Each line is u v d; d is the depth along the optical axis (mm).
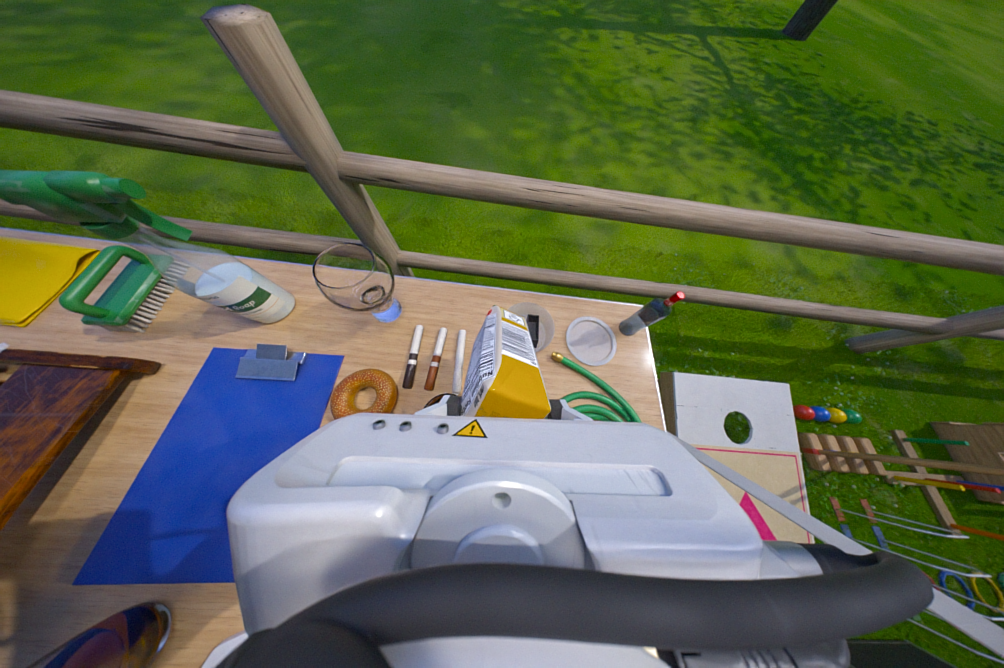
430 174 617
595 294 1448
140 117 552
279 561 65
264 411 368
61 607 270
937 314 1700
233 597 288
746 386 1035
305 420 369
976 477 1203
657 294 1075
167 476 324
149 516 306
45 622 265
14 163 1361
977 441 1210
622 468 101
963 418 1385
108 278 428
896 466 1221
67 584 278
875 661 823
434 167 632
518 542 72
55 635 262
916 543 1083
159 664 262
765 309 1114
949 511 1158
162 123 557
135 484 317
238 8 412
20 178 199
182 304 424
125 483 319
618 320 513
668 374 1050
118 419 346
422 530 73
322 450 98
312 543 64
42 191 202
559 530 74
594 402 434
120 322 370
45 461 283
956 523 1138
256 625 68
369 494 69
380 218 845
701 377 1024
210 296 329
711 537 71
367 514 64
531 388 167
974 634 200
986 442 1188
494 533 71
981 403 1444
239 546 65
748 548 69
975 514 1166
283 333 423
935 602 225
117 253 375
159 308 413
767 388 1042
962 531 1126
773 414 1019
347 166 614
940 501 1153
